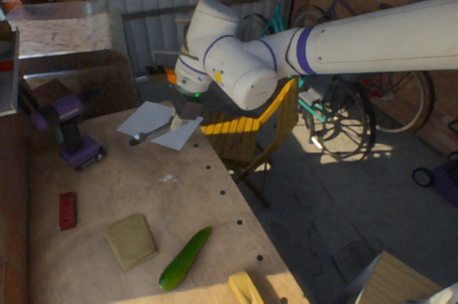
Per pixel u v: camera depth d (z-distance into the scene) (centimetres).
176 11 266.0
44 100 147.2
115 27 163.8
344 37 48.1
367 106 173.3
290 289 72.2
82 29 153.9
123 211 86.4
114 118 116.8
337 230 181.4
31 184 92.3
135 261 74.2
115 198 89.6
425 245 176.2
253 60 55.2
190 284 72.2
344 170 217.4
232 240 81.0
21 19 160.4
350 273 162.5
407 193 204.0
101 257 76.3
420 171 204.6
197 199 90.4
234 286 68.1
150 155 103.0
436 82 220.9
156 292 70.7
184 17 275.6
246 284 68.5
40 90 143.0
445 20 35.9
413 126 248.8
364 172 216.6
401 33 40.3
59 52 135.4
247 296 66.6
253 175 210.9
